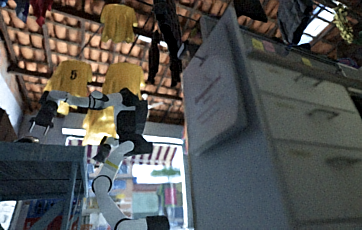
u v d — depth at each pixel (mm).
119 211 1422
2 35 3744
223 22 733
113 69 2692
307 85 685
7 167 1102
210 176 697
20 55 4063
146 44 4036
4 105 4117
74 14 3292
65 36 3874
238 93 573
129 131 1698
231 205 580
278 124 535
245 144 555
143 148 1670
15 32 3720
